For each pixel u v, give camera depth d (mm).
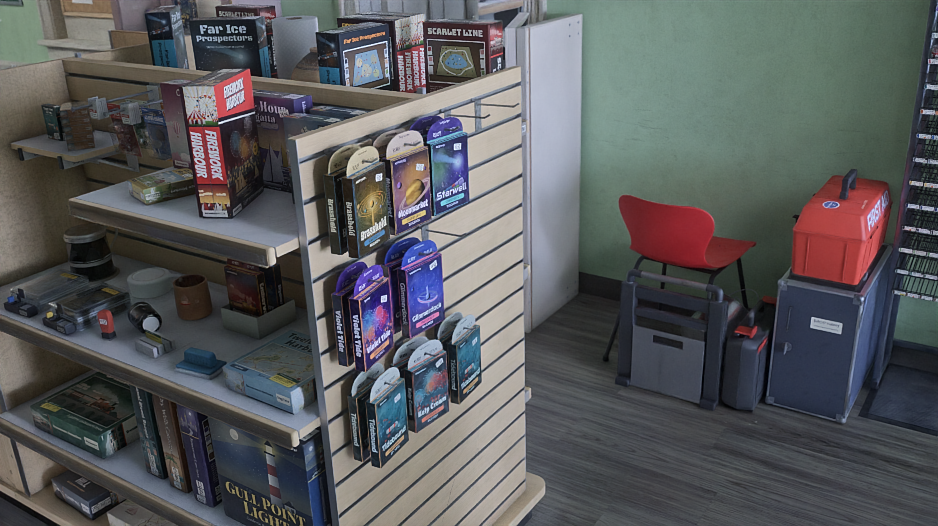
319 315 1698
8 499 2795
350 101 1922
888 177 3234
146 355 2030
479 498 2357
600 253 4027
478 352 2042
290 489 1866
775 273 3600
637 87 3656
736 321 3360
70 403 2400
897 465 2841
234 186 1730
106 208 1809
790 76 3305
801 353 3059
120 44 2997
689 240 3182
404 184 1688
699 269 3345
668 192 3740
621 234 3934
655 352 3240
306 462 1805
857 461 2868
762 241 3584
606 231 3971
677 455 2933
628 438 3033
